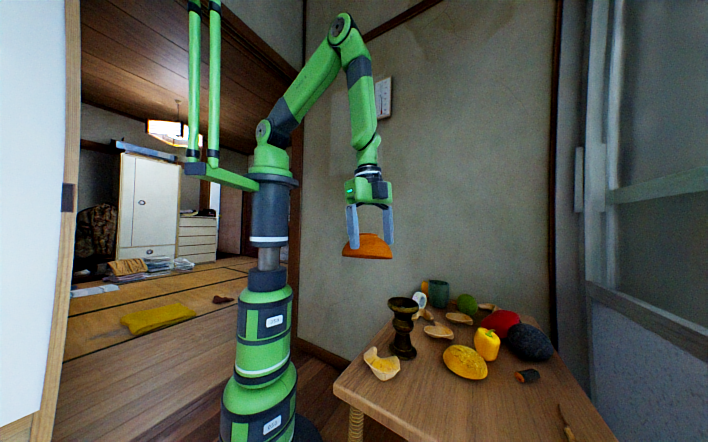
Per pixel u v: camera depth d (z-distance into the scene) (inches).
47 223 22.79
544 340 17.33
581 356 25.34
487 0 32.54
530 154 28.95
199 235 144.50
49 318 23.06
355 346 42.77
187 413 34.38
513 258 29.50
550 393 14.43
